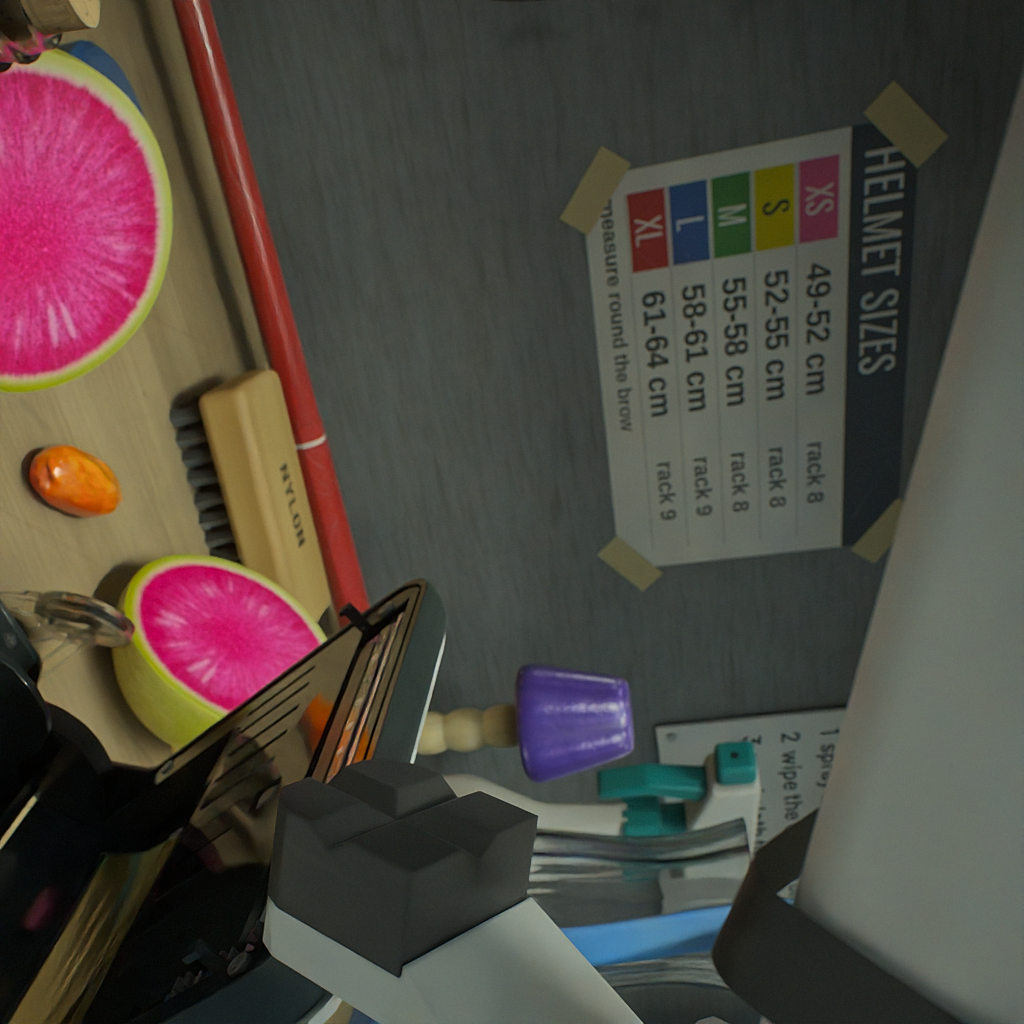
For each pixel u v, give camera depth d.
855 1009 0.053
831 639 0.640
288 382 0.507
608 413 0.583
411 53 0.501
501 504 0.623
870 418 0.563
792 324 0.543
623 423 0.585
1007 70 0.470
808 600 0.628
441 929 0.090
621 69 0.491
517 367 0.576
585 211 0.527
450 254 0.549
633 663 0.671
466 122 0.513
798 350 0.549
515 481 0.614
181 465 0.446
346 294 0.568
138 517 0.405
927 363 0.544
